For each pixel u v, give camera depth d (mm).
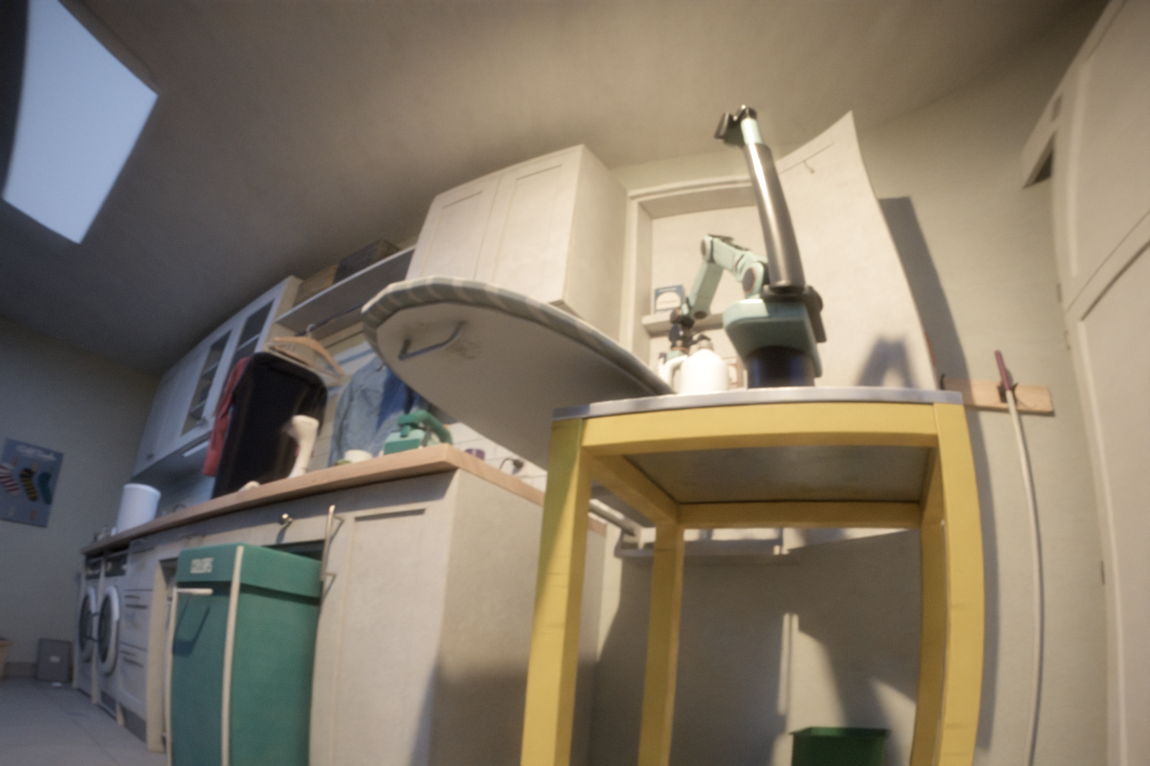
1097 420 903
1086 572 1032
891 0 1166
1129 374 797
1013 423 1129
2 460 2716
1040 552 1116
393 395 2203
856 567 1380
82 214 1904
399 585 1240
